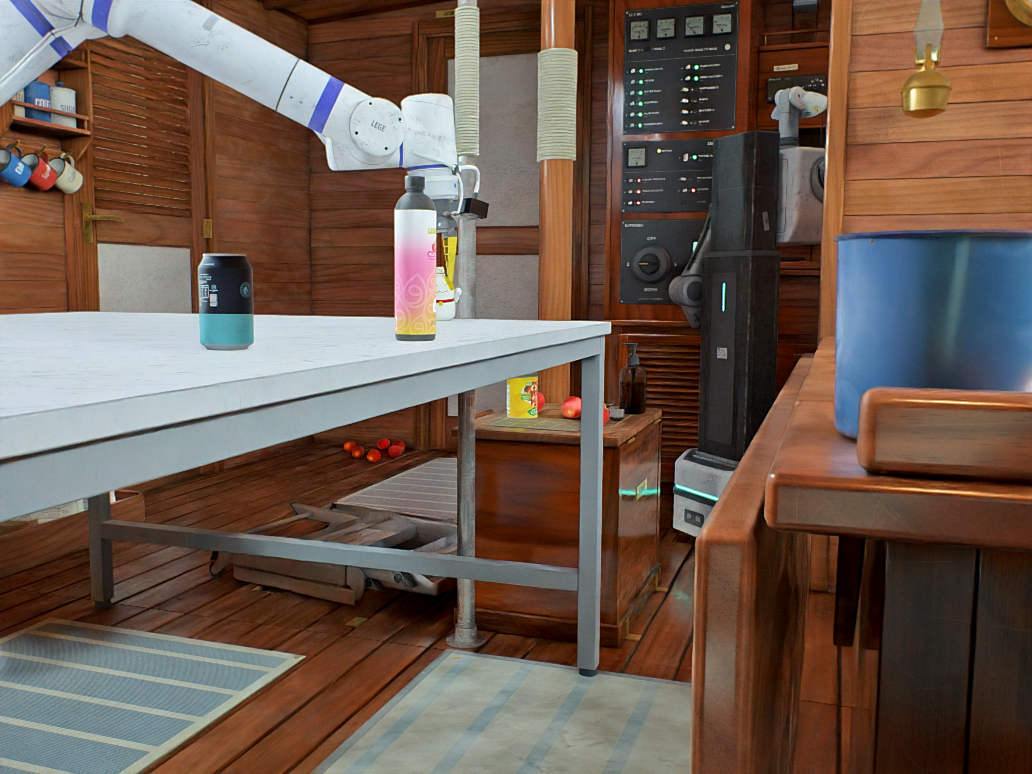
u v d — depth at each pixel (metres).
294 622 2.285
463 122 2.029
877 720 0.542
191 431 0.695
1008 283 0.369
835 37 2.386
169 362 0.886
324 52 4.609
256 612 2.353
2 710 1.798
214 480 3.914
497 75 4.376
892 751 0.541
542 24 2.638
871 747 0.574
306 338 1.283
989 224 2.326
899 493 0.329
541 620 2.183
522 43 4.313
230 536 2.223
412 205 1.209
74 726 1.735
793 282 3.416
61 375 0.757
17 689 1.891
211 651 2.092
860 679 0.798
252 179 4.247
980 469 0.323
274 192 4.415
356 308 4.686
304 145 4.642
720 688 0.355
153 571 2.678
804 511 0.339
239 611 2.372
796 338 3.432
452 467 4.206
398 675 1.990
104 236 3.414
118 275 3.502
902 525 0.329
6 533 2.750
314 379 0.837
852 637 0.872
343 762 1.610
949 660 0.526
